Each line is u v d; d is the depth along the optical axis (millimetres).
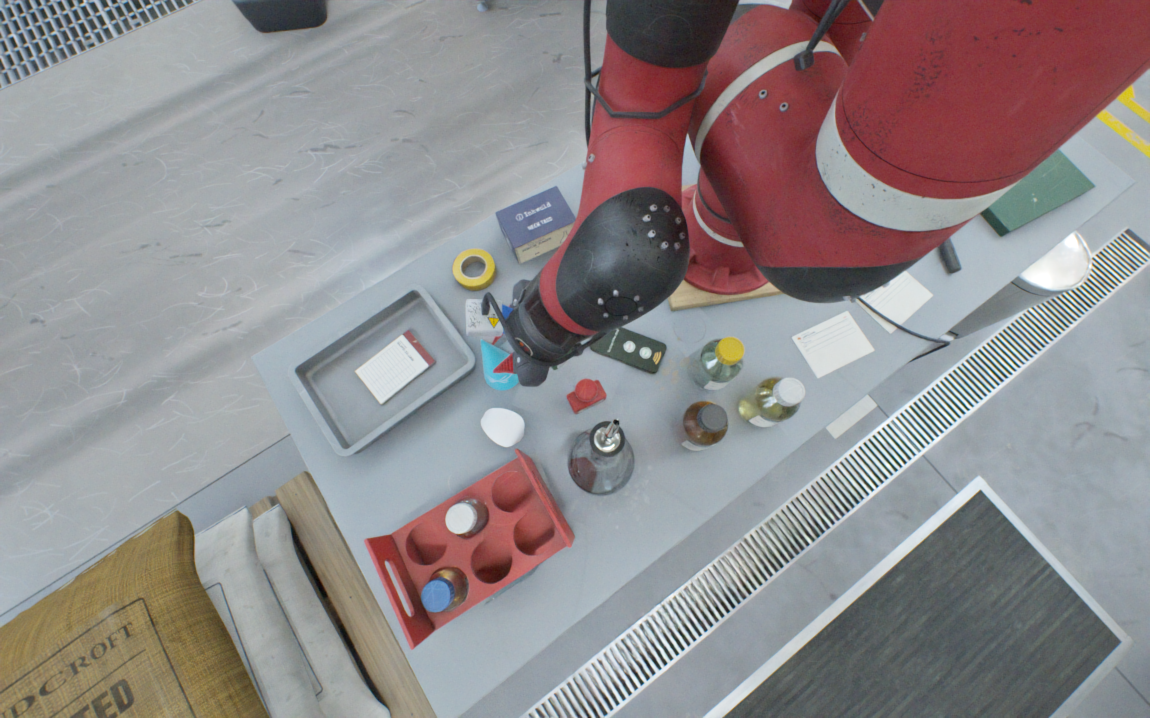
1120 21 142
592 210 342
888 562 1401
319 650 1124
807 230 310
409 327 707
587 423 668
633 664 1329
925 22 173
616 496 638
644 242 314
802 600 1375
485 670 578
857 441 1511
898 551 1411
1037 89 167
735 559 1424
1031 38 153
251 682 893
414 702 1201
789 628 1354
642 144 351
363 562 615
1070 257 1271
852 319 711
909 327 708
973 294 724
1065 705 1290
